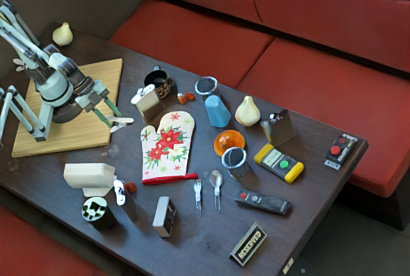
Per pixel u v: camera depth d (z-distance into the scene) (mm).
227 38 3136
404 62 2595
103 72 2801
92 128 2649
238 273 2158
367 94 2748
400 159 2560
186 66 3113
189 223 2311
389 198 2728
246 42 3091
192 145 2489
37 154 2676
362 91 2763
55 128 2705
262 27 3116
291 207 2235
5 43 2947
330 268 2888
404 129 2611
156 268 2251
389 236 2889
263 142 2408
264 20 2951
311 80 2867
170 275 2222
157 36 3274
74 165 2435
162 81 2690
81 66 2859
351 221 2980
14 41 2310
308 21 2763
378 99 2719
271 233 2204
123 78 2775
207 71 3059
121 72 2797
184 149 2464
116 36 3360
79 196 2507
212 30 3192
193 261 2227
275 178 2313
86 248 3295
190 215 2328
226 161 2351
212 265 2200
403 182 2682
